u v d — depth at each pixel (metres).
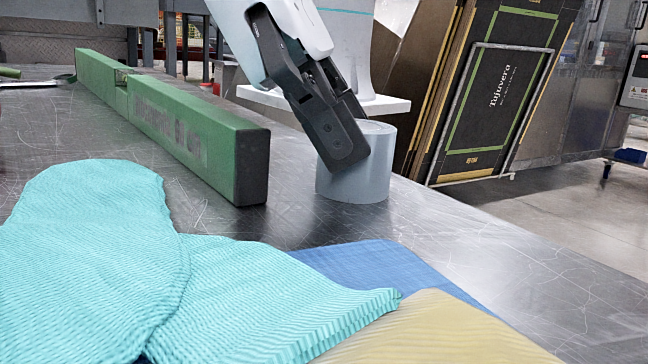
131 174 0.318
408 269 0.237
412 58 2.058
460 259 0.258
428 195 0.357
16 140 0.401
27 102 0.554
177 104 0.371
